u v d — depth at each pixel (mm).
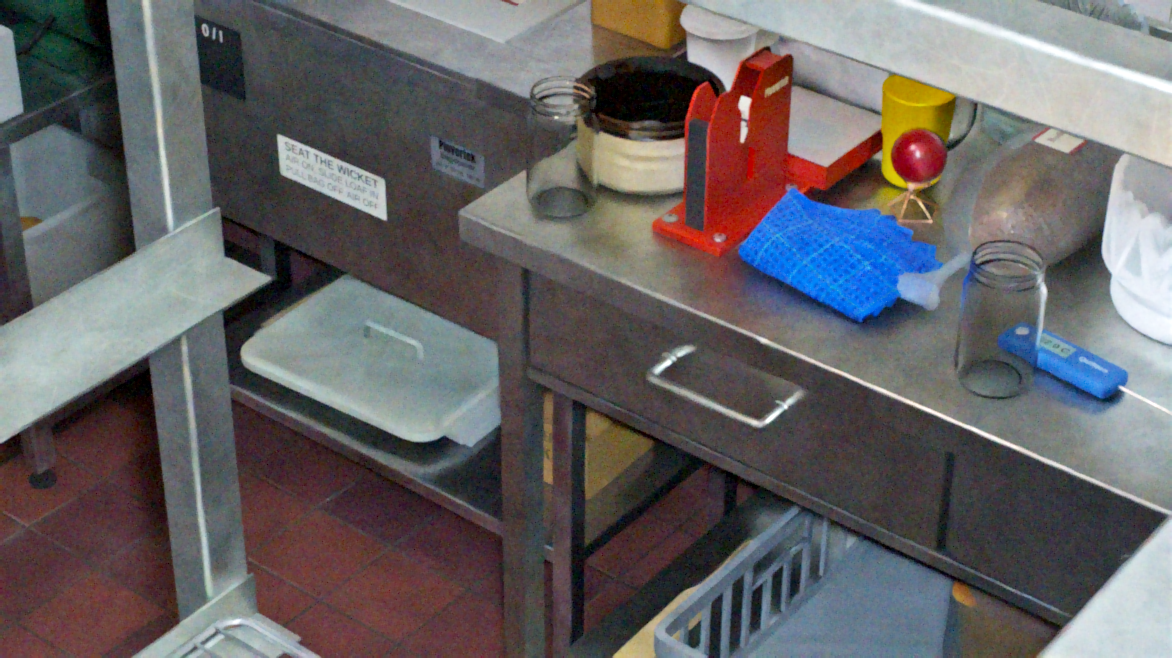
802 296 2350
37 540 3455
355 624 3300
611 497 3177
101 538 3459
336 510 3517
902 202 2505
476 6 2911
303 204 3093
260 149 3100
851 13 647
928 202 2502
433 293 3002
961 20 627
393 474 3238
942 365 2249
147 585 3370
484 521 3153
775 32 670
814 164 2494
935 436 2196
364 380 3349
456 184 2880
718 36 2586
